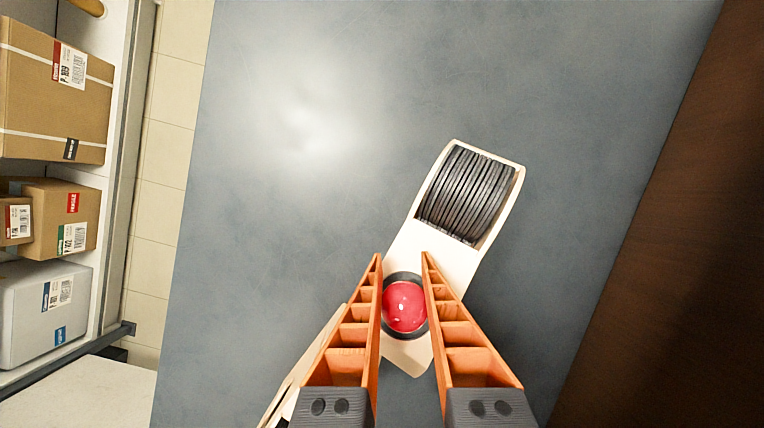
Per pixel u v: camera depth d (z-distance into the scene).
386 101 0.291
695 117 0.265
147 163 1.172
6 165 0.937
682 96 0.282
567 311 0.321
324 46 0.285
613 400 0.270
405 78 0.287
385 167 0.302
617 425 0.260
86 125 0.940
